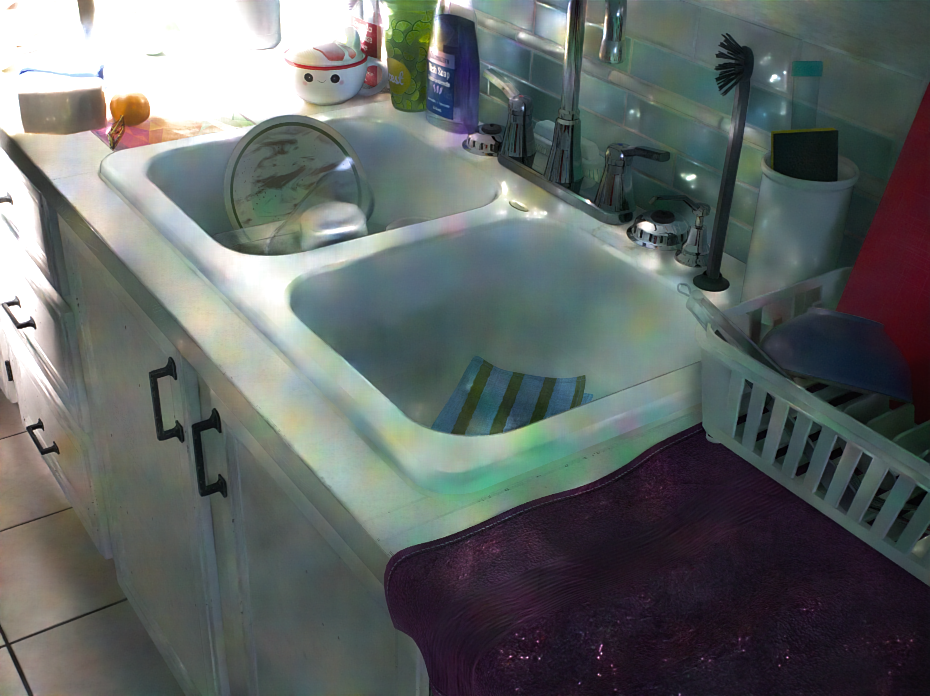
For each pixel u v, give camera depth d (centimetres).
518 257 146.7
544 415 140.7
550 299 148.4
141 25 199.3
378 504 98.7
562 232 144.2
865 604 89.3
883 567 93.1
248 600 140.3
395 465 102.9
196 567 154.7
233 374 115.6
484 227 143.0
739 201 137.6
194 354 122.1
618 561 92.7
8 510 237.5
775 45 126.7
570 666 82.9
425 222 143.1
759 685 81.9
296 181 171.0
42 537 230.7
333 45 180.0
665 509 98.6
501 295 148.3
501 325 150.1
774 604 88.0
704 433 108.6
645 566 91.8
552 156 149.8
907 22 113.6
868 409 106.5
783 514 98.5
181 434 142.3
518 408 141.9
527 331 150.9
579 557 93.0
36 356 209.4
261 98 185.9
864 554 94.4
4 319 238.6
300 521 118.1
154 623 188.7
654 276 133.1
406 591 90.0
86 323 172.0
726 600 89.2
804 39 124.3
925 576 91.0
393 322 140.2
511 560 92.5
